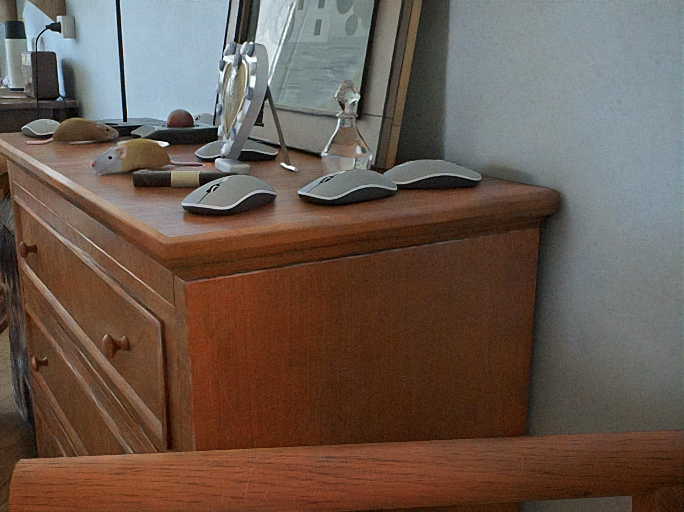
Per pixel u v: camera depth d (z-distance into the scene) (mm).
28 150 1148
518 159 899
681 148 719
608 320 818
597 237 816
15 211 1336
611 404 829
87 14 2374
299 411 750
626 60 758
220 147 947
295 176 924
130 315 821
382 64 963
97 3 2267
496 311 862
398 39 938
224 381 700
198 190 724
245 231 655
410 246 778
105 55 2267
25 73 2658
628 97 761
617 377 818
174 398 728
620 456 580
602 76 784
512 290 868
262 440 735
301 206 748
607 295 815
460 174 847
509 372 894
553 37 832
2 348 2385
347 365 769
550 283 882
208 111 1665
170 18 1784
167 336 722
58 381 1231
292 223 679
